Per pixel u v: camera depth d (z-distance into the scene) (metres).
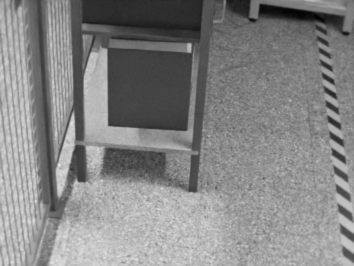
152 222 2.536
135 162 2.762
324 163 2.807
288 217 2.583
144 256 2.419
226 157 2.807
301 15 3.631
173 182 2.691
